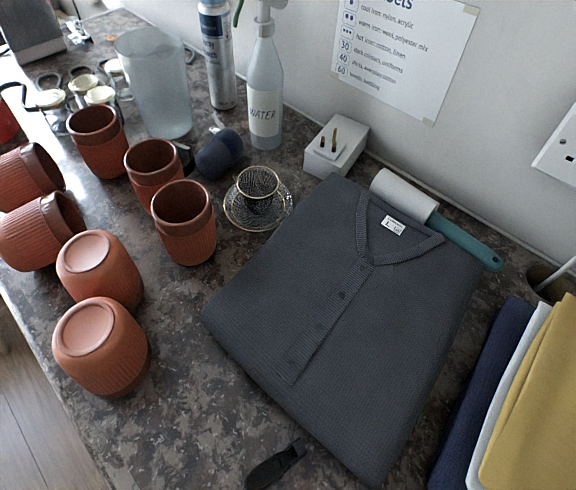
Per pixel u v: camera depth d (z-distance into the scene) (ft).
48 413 3.912
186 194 1.503
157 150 1.658
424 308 1.301
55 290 1.466
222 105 2.255
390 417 1.072
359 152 1.990
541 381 0.994
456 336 1.389
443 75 1.534
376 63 1.734
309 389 1.111
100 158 1.736
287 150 2.064
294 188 1.872
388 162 1.998
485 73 1.414
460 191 1.779
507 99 1.407
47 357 1.298
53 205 1.384
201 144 2.077
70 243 1.243
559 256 1.592
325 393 1.107
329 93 2.057
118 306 1.120
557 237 1.554
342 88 1.969
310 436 1.163
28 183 1.576
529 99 1.352
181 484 1.075
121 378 1.137
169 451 1.127
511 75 1.353
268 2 1.513
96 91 2.022
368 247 1.460
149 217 1.722
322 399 1.096
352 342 1.206
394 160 1.975
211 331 1.272
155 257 1.580
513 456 0.881
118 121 1.737
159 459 1.113
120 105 2.300
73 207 1.588
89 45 2.796
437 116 1.656
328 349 1.190
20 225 1.354
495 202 1.675
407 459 1.131
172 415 1.191
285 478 1.091
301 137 2.143
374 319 1.266
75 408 1.196
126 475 1.085
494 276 1.566
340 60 1.876
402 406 1.096
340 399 1.098
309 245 1.462
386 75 1.730
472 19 1.344
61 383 1.244
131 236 1.649
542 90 1.307
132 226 1.685
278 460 1.055
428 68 1.564
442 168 1.783
